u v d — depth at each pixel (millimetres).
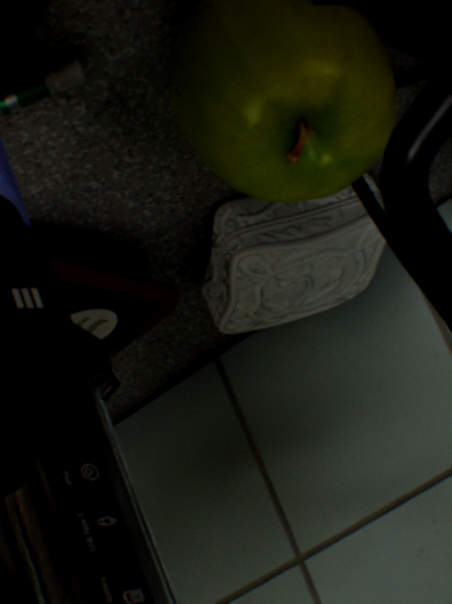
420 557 809
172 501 917
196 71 550
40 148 639
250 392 897
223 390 909
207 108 546
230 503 891
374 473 836
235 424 899
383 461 834
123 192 701
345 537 840
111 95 624
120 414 949
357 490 841
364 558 830
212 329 884
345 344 863
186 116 560
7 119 610
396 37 628
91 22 573
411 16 583
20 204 462
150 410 940
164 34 599
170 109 651
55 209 690
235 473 892
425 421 823
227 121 541
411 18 584
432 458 816
